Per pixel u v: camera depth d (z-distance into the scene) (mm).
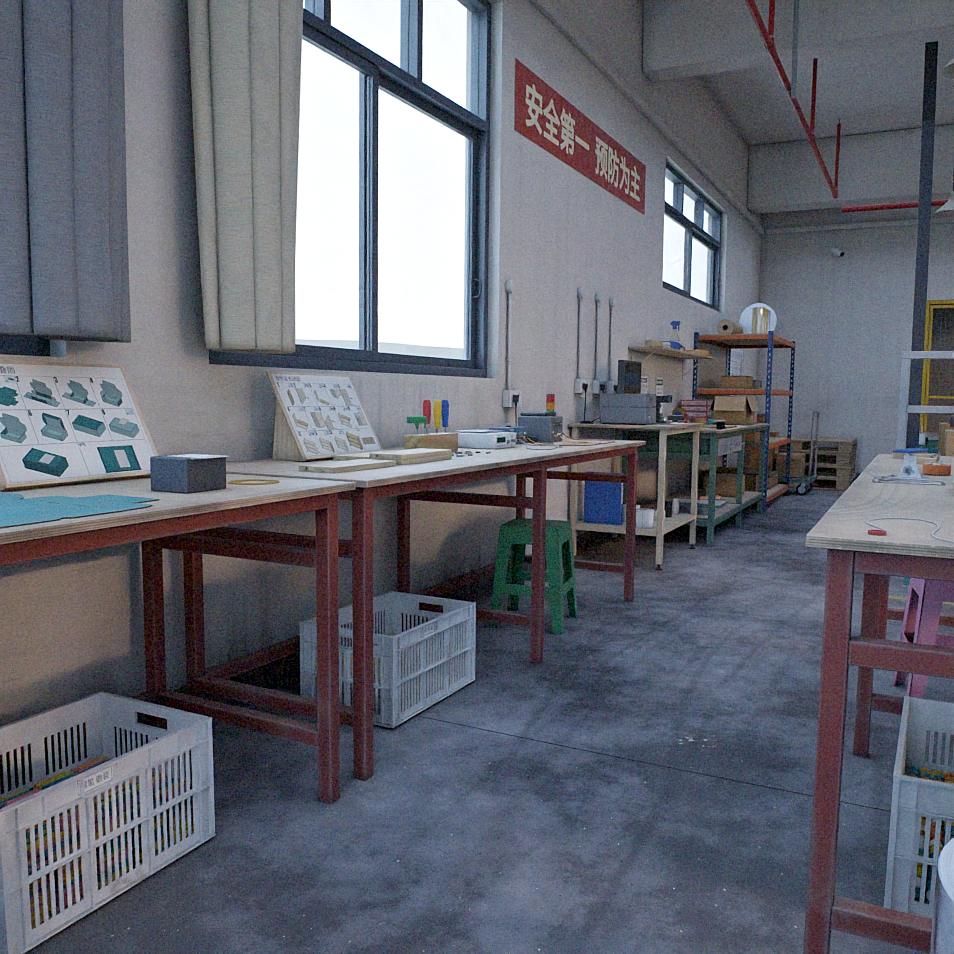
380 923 1654
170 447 2513
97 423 2103
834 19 5595
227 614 2760
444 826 2038
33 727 1913
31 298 1940
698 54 6012
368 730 2272
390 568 3602
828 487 10062
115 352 2322
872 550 1312
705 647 3534
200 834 1924
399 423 3602
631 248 6210
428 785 2254
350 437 2976
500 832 2012
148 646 2394
